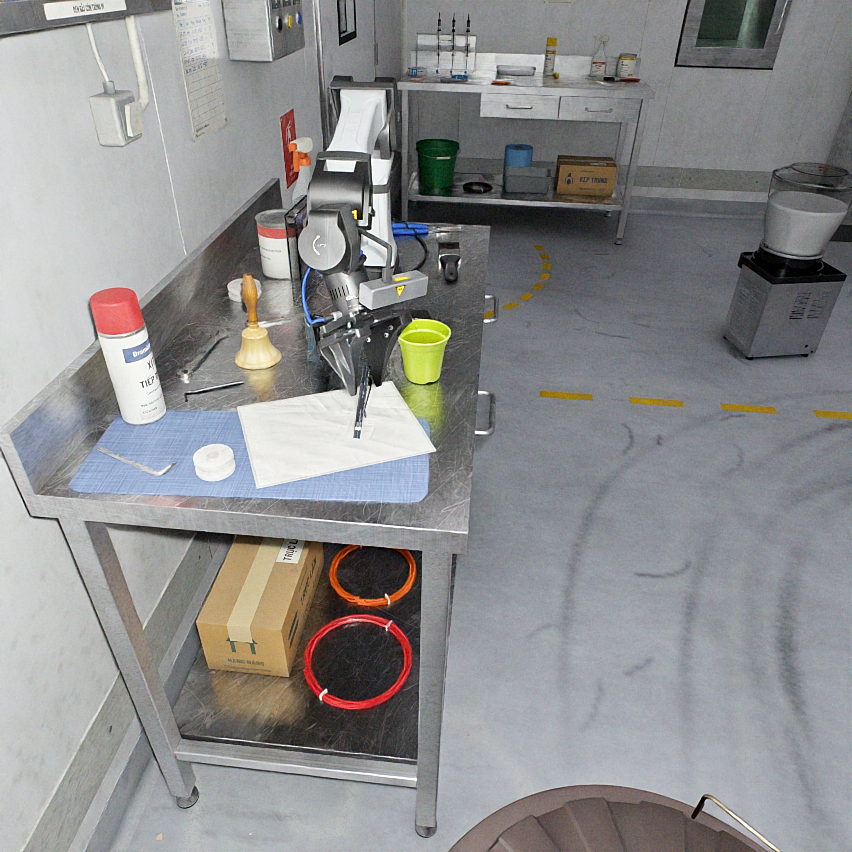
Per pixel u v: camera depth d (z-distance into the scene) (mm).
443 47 4380
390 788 1465
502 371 2956
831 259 4165
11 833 1031
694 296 3662
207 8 1483
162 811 1417
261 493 897
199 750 1307
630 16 4176
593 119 3895
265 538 1554
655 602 1905
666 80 4357
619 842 713
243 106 1747
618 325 3352
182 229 1452
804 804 1454
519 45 4329
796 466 2436
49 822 1117
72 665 1161
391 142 1028
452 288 1470
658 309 3516
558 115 3906
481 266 1579
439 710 1117
